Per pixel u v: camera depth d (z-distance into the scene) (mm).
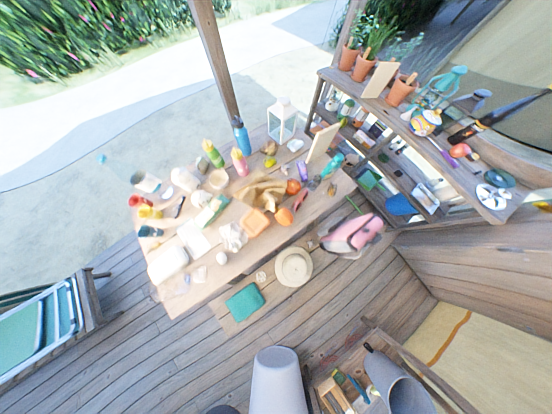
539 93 450
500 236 563
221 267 563
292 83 2061
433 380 503
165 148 1720
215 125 1808
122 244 1339
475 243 618
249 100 1951
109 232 1388
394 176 958
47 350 747
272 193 613
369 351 805
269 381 702
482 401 623
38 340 769
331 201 638
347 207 1396
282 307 1139
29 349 752
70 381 969
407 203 977
